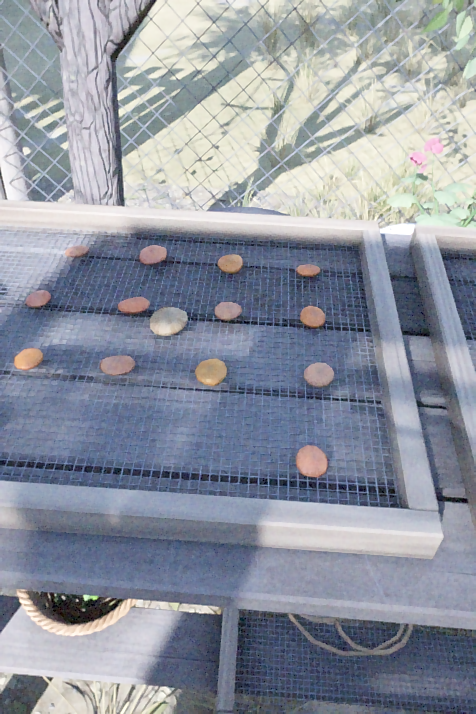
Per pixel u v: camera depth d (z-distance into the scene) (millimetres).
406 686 815
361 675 824
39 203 757
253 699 1051
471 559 452
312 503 444
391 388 535
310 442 518
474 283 699
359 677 822
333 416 541
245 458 515
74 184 1489
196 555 448
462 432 513
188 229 751
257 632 854
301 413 555
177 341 610
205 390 588
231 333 635
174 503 441
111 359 568
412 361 611
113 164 1425
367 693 807
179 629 862
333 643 854
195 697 1051
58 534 458
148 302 639
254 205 2333
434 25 1250
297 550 453
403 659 841
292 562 446
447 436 540
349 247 754
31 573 434
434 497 451
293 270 734
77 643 844
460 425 520
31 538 454
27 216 753
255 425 543
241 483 511
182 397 566
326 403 565
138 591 434
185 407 557
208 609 1165
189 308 665
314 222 742
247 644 850
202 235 755
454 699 805
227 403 550
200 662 830
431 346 629
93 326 638
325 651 837
